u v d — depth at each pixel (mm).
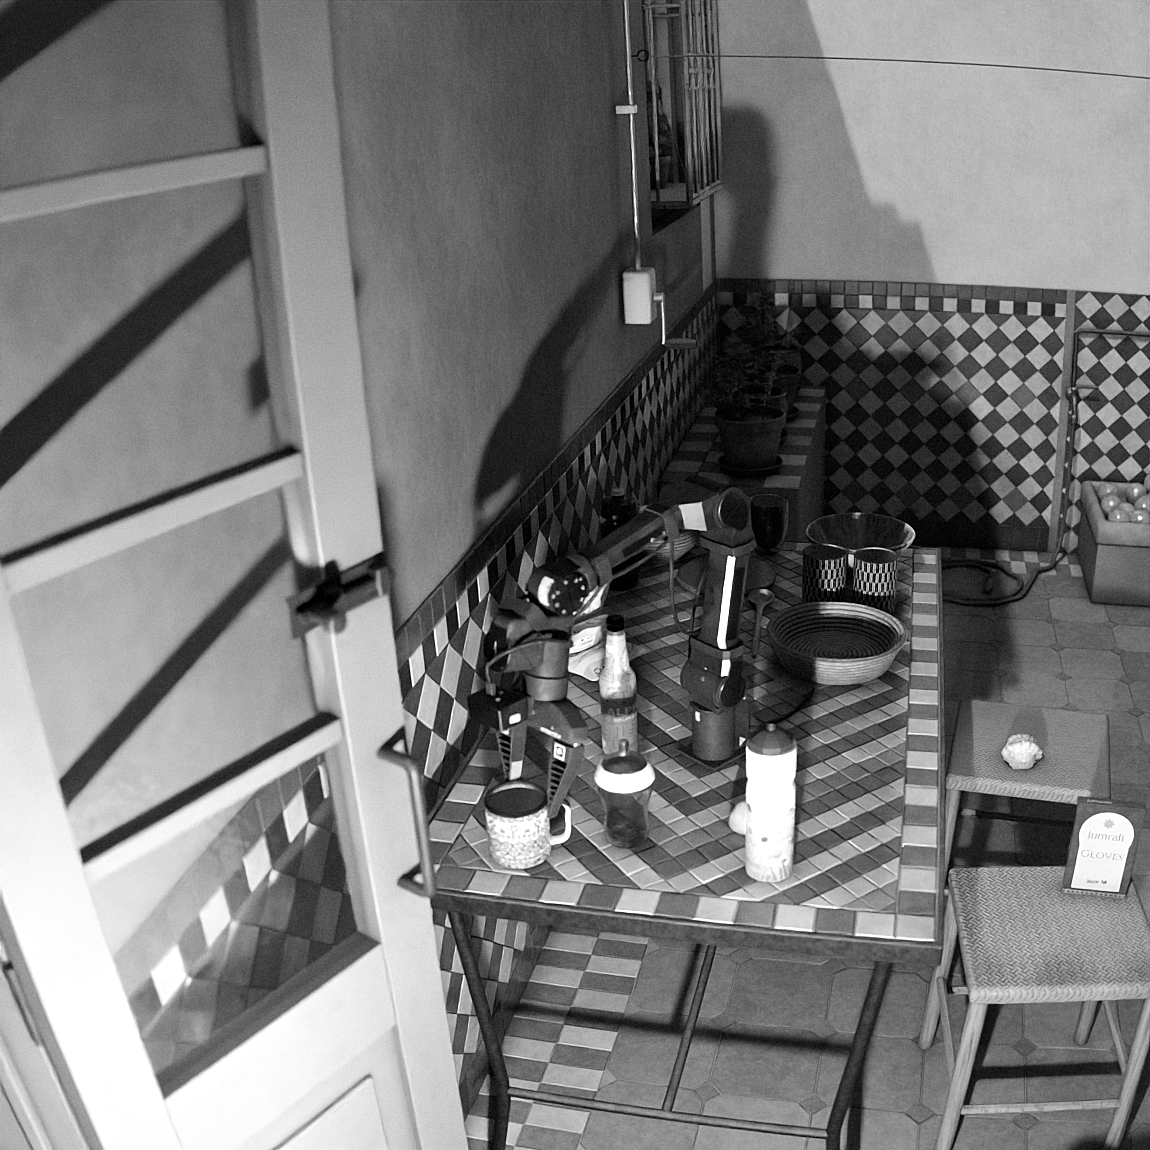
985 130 3831
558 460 2439
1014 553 4381
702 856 1604
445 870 1607
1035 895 1927
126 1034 986
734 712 1804
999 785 2253
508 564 2168
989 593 4071
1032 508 4322
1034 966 1767
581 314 2565
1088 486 4147
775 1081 2151
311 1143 1221
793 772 1491
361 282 1528
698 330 3954
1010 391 4172
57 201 792
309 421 1024
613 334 2851
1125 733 3175
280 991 1179
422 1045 1339
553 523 2431
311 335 1004
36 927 893
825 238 4139
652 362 3268
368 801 1184
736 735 1828
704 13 3541
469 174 1870
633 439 3092
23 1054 986
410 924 1276
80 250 980
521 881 1578
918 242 4055
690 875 1568
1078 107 3706
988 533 4407
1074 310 3993
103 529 888
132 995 1104
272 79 907
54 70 910
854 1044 1573
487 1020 1728
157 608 1141
